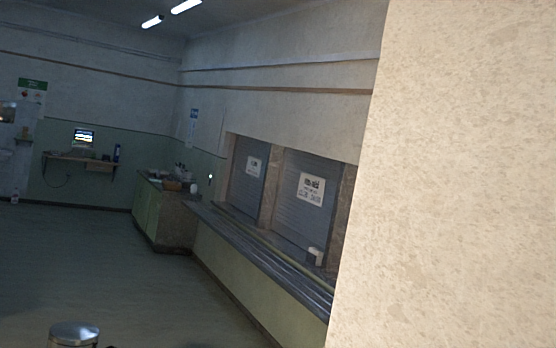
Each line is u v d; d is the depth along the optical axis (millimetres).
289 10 5620
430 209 929
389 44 1102
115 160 9140
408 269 960
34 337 4296
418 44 1019
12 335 4264
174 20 7765
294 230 5265
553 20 757
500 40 839
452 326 849
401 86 1049
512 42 817
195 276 6623
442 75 947
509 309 758
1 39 8457
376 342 1013
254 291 5491
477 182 842
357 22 4393
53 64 8793
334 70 4626
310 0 5111
